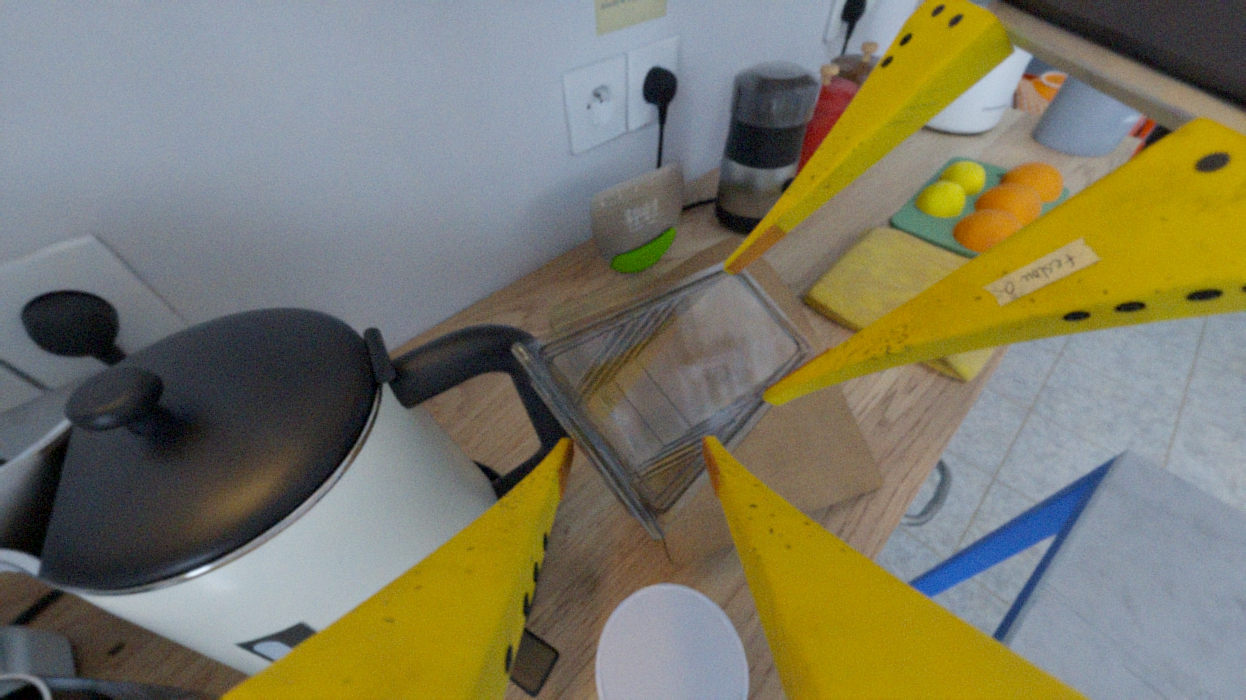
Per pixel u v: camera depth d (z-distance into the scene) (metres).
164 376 0.173
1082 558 0.461
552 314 0.508
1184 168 0.097
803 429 0.345
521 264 0.553
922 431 0.404
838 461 0.353
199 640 0.165
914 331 0.133
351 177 0.371
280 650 0.179
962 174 0.634
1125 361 1.595
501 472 0.388
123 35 0.253
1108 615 0.427
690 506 0.295
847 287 0.503
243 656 0.179
